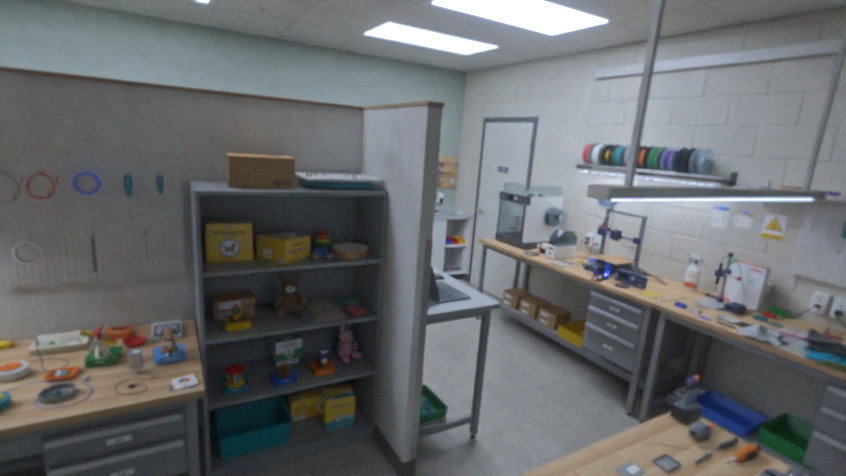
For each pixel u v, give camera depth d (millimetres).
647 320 2901
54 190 1876
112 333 2054
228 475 2251
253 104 2251
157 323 2190
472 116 5550
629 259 3472
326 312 2440
